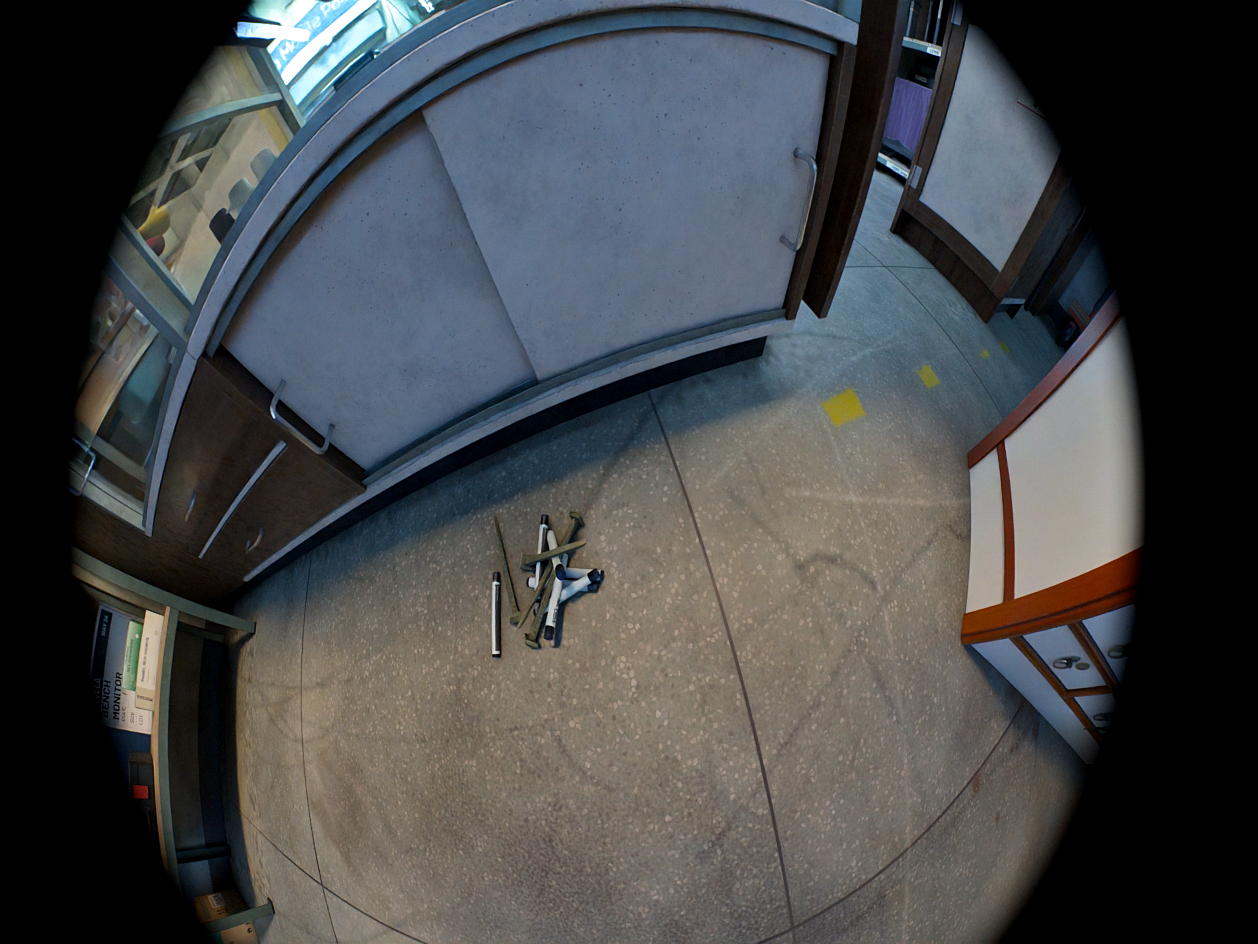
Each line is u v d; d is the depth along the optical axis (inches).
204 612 11.42
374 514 18.83
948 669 7.58
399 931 6.54
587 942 6.78
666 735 10.58
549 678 12.43
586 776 10.41
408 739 11.98
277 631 16.93
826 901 5.36
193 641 13.41
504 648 13.32
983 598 7.04
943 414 12.49
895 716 7.97
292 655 15.51
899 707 8.05
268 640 16.80
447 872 8.69
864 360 15.53
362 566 17.20
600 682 11.99
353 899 7.12
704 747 10.05
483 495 17.08
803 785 8.26
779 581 12.00
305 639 15.85
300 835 8.79
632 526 14.52
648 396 17.44
